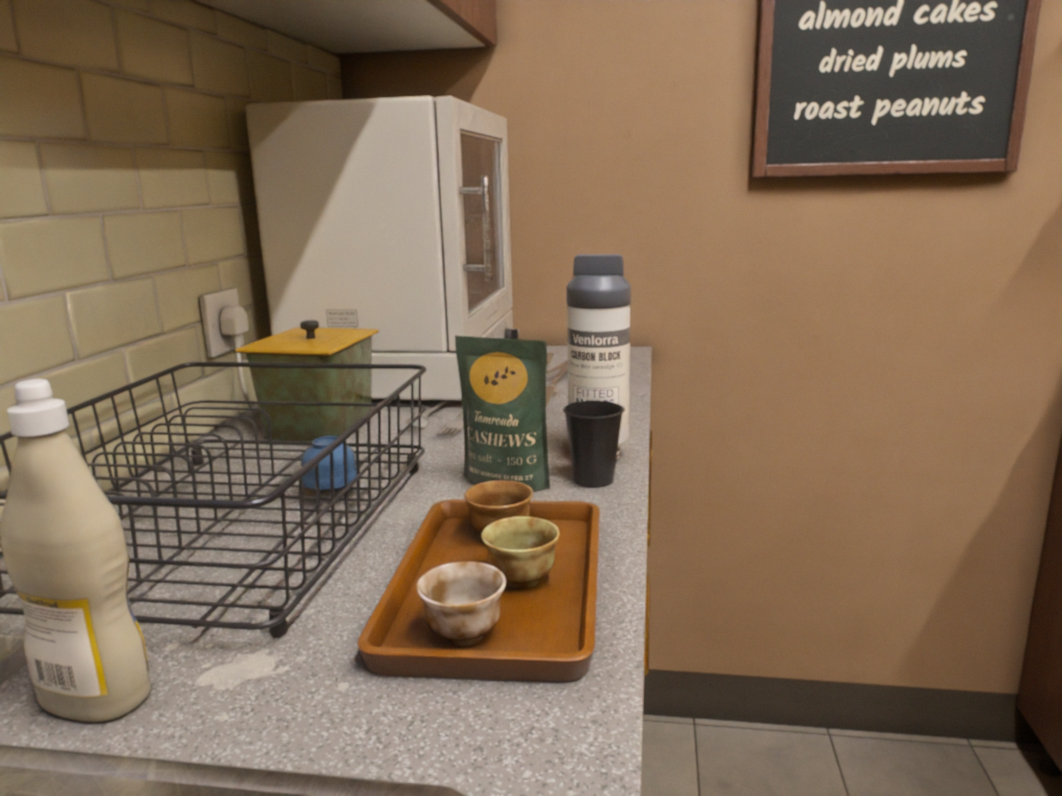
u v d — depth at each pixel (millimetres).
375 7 1122
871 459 1598
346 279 1159
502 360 849
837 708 1763
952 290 1488
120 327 912
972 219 1449
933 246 1472
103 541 486
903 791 1595
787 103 1420
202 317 1070
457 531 762
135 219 935
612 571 690
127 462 865
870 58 1381
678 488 1676
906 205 1459
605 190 1531
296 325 1191
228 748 484
